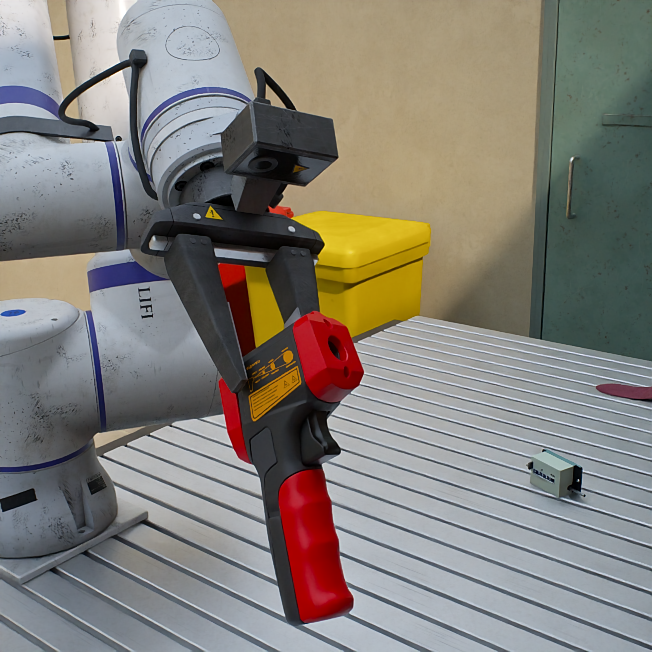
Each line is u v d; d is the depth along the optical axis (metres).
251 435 0.583
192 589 1.040
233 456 1.374
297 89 3.320
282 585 0.559
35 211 0.759
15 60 0.856
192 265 0.606
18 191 0.753
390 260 2.766
